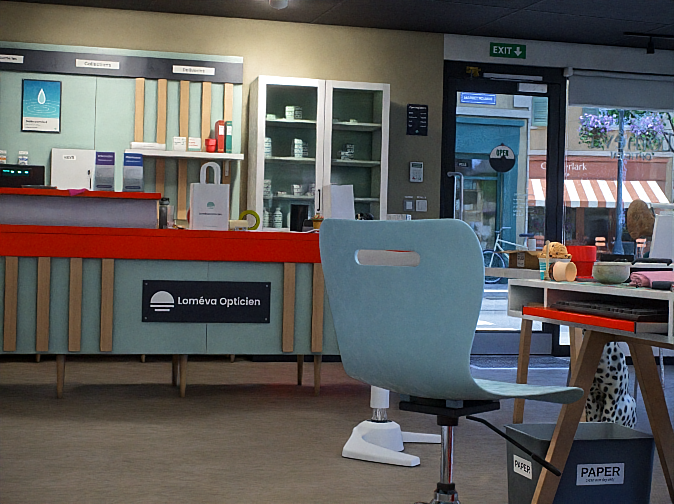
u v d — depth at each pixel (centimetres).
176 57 781.4
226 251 572.6
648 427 517.7
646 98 872.9
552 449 298.6
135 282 564.1
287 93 801.1
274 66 800.1
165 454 421.0
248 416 519.6
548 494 297.8
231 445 443.4
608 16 757.2
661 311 230.3
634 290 239.0
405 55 823.2
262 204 756.6
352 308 231.3
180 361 577.2
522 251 491.3
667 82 877.1
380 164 788.3
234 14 782.5
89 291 558.7
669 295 225.2
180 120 780.1
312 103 805.5
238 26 793.7
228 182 788.5
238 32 793.7
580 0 711.5
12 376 647.5
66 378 644.7
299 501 349.1
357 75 814.7
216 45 790.1
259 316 578.6
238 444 446.0
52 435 455.5
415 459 410.9
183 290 569.2
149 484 368.0
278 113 799.7
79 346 555.9
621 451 309.5
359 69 815.0
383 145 776.3
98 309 559.9
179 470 392.0
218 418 511.3
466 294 213.4
